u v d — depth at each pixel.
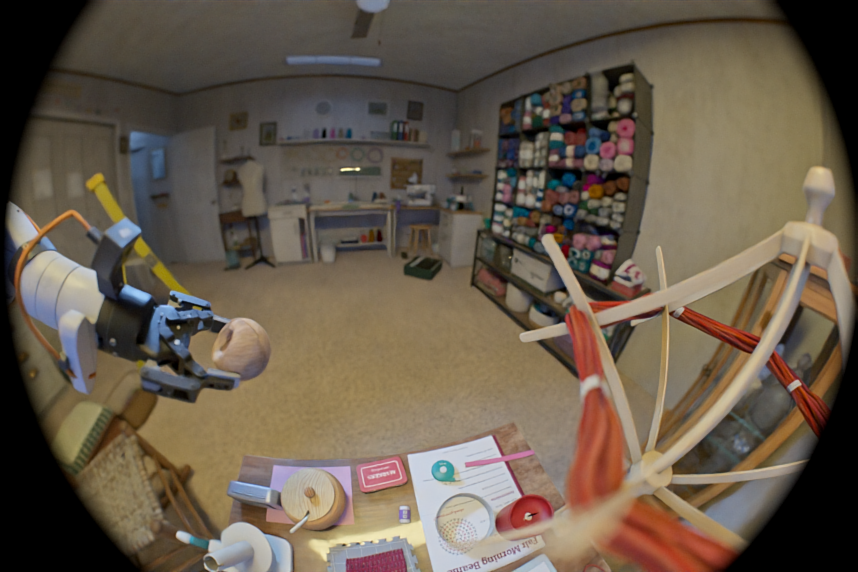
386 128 2.890
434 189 2.996
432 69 2.249
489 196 2.591
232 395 0.780
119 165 0.803
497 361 1.308
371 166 2.995
